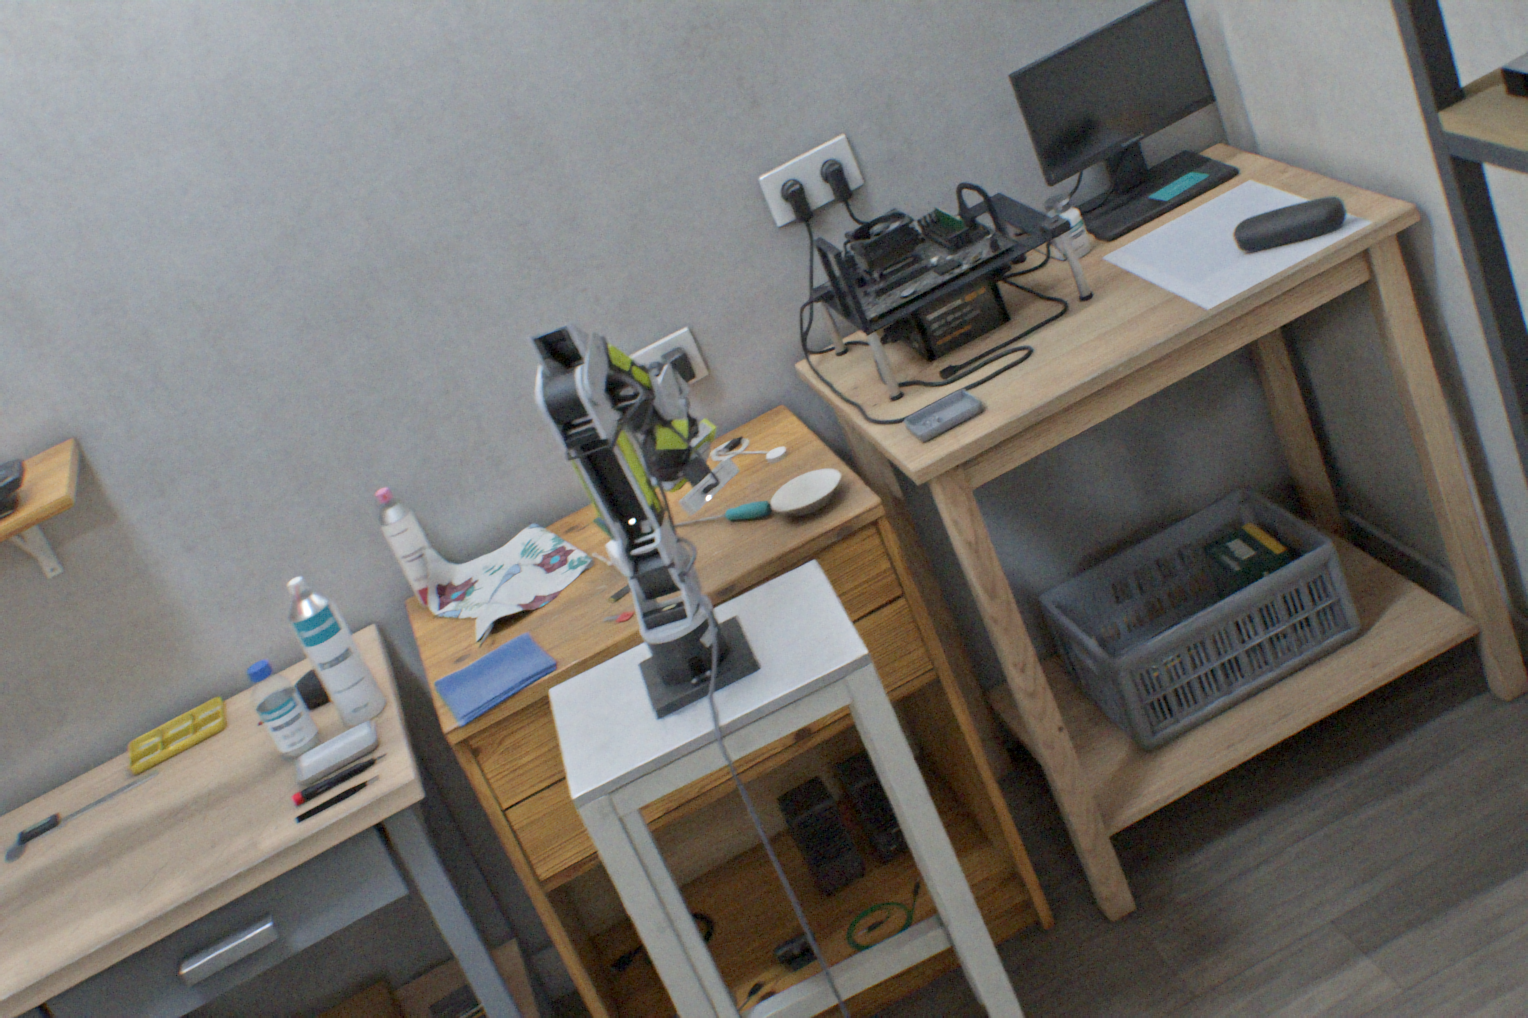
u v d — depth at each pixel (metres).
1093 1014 3.082
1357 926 3.024
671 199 3.339
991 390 3.042
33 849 3.152
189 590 3.303
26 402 3.160
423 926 3.570
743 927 3.477
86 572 3.253
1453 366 3.180
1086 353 3.020
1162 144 3.543
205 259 3.172
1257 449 3.756
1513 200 2.799
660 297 3.379
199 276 3.176
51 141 3.070
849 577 3.031
